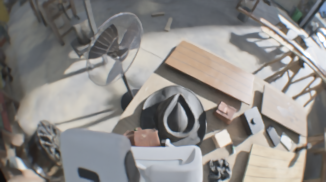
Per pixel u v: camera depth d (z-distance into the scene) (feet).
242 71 2.707
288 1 21.982
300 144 2.088
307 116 5.894
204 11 9.094
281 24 9.587
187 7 8.850
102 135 0.219
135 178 0.219
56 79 3.479
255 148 1.779
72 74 3.908
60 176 1.332
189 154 0.507
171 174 0.356
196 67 2.442
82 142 0.186
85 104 3.532
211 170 1.518
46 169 0.978
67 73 3.835
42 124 1.639
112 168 0.180
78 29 3.044
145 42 5.871
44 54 3.725
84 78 4.029
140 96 1.981
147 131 0.747
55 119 2.697
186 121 1.566
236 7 11.179
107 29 1.378
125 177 0.182
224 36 7.743
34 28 4.152
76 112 3.237
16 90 1.962
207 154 1.709
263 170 1.550
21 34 3.326
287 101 2.586
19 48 2.879
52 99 3.001
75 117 3.128
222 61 2.713
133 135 0.652
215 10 9.726
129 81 4.577
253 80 2.822
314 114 6.203
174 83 2.279
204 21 8.184
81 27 3.074
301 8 19.278
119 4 7.399
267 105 2.357
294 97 6.195
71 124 2.928
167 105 1.565
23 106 1.978
